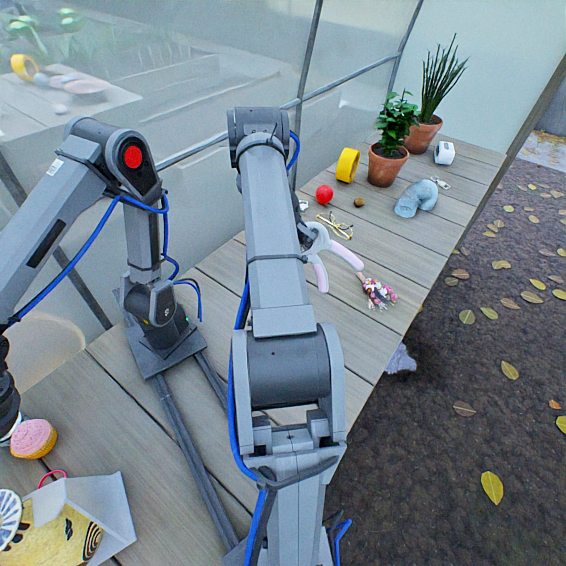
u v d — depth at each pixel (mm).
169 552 475
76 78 535
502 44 1380
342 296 819
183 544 482
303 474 217
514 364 1521
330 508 1113
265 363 225
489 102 1525
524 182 2662
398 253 938
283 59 933
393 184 1192
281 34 863
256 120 345
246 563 252
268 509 219
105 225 755
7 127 505
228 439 582
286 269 262
